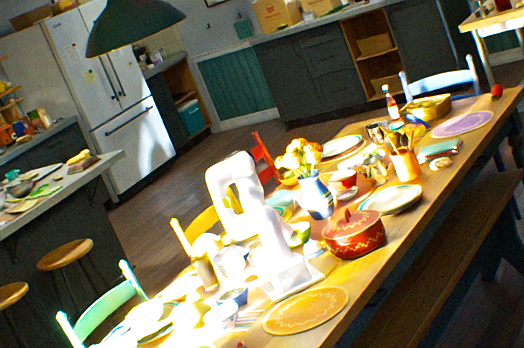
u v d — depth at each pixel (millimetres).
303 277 3187
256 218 3157
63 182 5510
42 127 8415
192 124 9755
